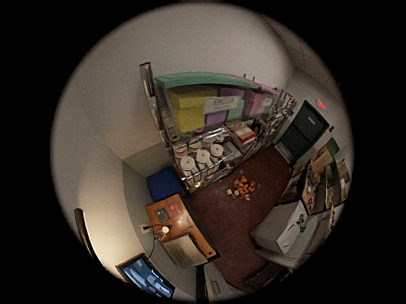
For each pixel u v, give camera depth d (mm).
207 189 1706
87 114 188
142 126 589
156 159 975
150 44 160
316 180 633
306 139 1359
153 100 148
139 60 218
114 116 377
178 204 738
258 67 560
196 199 1572
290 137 1942
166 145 273
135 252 159
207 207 1481
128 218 357
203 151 647
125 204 423
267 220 1052
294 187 1215
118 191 422
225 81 198
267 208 1374
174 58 318
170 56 295
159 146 856
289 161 2176
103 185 288
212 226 1243
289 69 614
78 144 131
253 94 361
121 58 130
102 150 378
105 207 216
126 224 296
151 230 506
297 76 669
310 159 1159
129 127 519
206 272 281
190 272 274
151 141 752
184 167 563
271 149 2467
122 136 524
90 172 205
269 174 1910
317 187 615
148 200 850
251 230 1115
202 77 168
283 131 1982
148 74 99
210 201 1556
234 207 1471
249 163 2113
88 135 227
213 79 181
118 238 148
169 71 383
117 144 533
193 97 241
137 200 625
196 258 343
